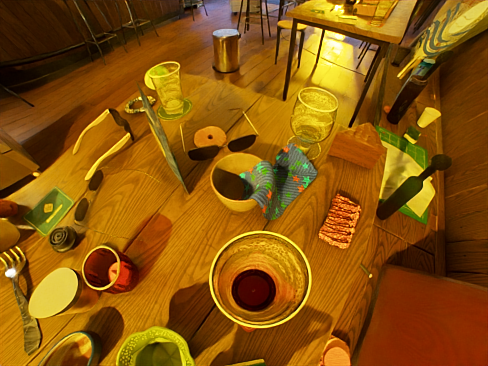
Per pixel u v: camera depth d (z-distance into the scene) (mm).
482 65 971
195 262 321
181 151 443
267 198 307
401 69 1314
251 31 2749
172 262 320
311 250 329
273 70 2025
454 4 2114
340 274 304
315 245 333
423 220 651
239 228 352
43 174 419
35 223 348
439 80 1228
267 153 437
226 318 275
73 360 235
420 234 626
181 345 206
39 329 257
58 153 1476
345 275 303
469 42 1217
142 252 328
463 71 1066
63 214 360
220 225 355
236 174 379
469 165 684
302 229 349
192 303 286
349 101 1761
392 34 920
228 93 553
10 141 1248
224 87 570
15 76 2105
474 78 953
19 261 309
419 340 371
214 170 334
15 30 2014
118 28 2582
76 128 1639
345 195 382
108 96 1887
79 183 403
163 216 364
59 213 361
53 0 2123
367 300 525
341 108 1695
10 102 1919
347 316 505
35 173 1251
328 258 320
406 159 799
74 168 427
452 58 1262
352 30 991
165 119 499
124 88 1944
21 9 2006
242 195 371
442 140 894
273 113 505
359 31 976
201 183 400
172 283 302
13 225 326
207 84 582
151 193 389
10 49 2027
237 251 218
